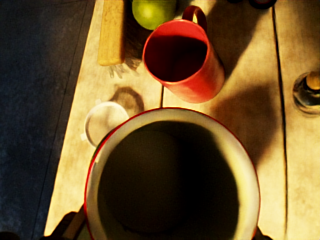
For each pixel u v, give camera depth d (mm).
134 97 426
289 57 354
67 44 1746
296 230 253
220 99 367
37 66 1765
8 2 2297
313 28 357
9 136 1573
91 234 114
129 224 201
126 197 211
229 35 409
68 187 394
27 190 1339
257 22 399
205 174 187
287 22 378
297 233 251
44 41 1855
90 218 117
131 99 426
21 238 1209
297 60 347
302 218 257
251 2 409
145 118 140
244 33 400
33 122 1550
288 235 255
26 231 1220
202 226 156
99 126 417
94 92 462
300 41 357
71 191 389
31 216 1253
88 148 414
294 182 280
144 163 224
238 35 402
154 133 236
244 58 381
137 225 201
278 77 349
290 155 296
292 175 285
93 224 116
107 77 466
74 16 1848
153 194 212
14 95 1724
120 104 430
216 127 140
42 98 1612
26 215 1266
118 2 456
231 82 373
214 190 168
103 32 438
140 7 423
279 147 306
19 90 1727
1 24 2182
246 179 129
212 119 141
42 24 1953
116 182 216
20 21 2087
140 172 220
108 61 408
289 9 386
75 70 1611
